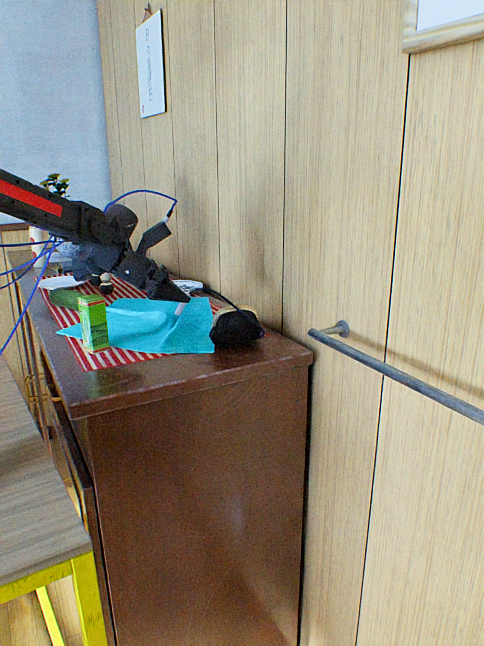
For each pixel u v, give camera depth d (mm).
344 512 987
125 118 1901
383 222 766
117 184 2158
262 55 989
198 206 1400
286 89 935
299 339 1037
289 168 970
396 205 736
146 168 1764
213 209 1314
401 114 698
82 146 2163
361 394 881
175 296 934
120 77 1878
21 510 616
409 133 691
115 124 2041
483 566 692
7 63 1940
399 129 706
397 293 763
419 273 717
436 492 753
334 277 898
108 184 2261
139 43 1603
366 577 953
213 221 1325
